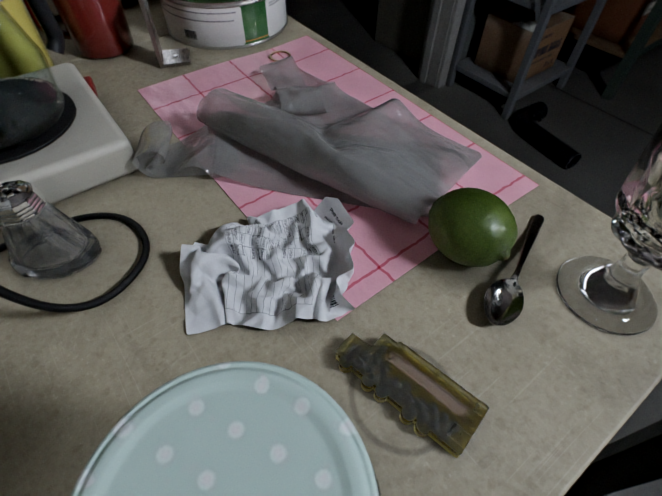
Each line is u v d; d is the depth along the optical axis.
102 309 0.321
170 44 0.596
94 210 0.388
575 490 0.543
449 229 0.316
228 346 0.303
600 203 1.662
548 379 0.289
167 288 0.334
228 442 0.120
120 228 0.374
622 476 0.459
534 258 0.356
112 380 0.286
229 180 0.414
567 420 0.272
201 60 0.567
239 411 0.126
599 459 0.479
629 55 1.969
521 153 1.859
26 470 0.251
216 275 0.330
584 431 0.267
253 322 0.305
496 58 2.015
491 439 0.264
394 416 0.272
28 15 0.494
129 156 0.403
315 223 0.359
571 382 0.287
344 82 0.532
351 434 0.122
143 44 0.595
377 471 0.252
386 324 0.315
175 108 0.493
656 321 0.318
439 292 0.333
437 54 2.083
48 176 0.368
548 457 0.258
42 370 0.291
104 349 0.301
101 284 0.336
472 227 0.307
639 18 1.975
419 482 0.248
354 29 2.632
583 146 1.893
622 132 1.961
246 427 0.123
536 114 1.931
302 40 0.605
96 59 0.566
